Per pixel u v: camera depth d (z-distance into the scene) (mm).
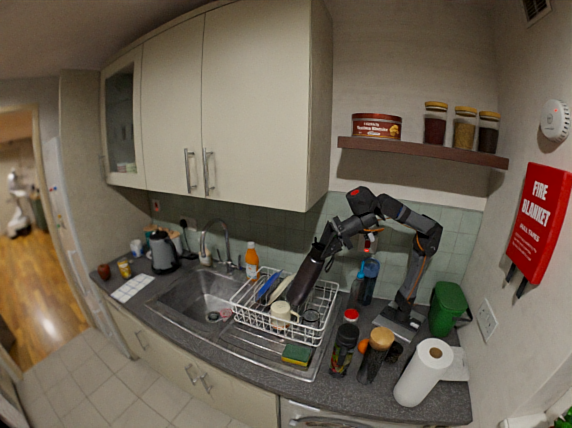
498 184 635
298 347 738
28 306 1442
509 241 484
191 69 702
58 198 966
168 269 1184
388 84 768
